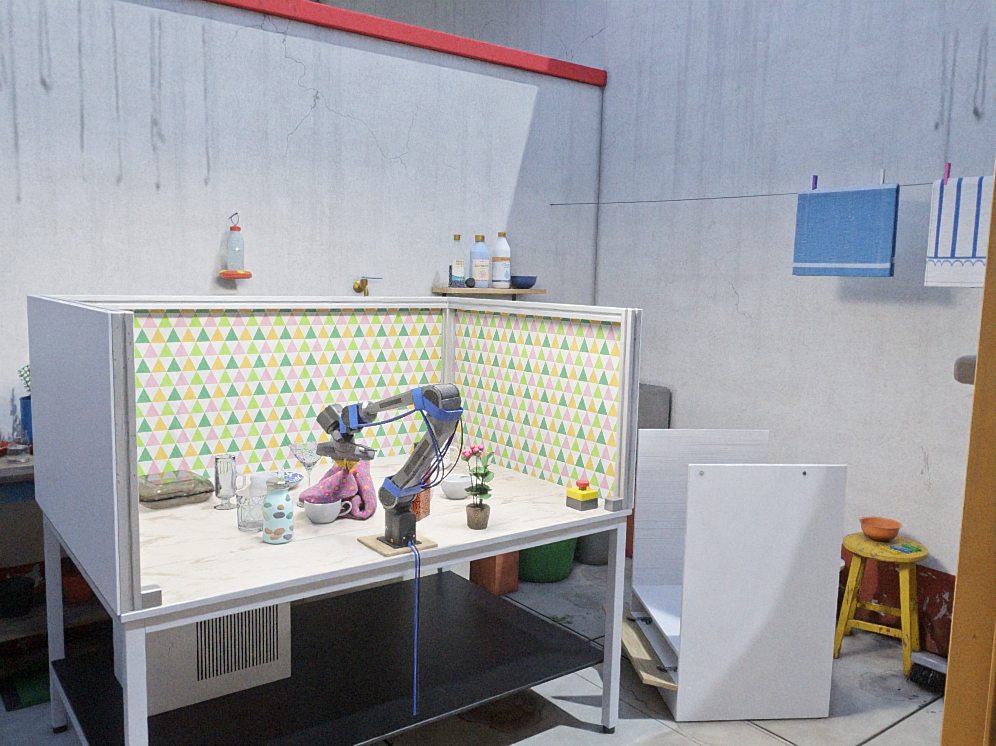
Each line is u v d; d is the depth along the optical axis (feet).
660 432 10.254
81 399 5.938
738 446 10.370
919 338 10.380
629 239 14.146
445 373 10.474
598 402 8.477
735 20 12.248
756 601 8.575
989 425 1.613
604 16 15.089
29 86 9.296
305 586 6.193
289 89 11.095
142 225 10.172
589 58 15.447
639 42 13.734
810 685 8.748
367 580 6.507
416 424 10.435
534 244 13.921
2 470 8.342
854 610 10.796
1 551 9.639
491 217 13.326
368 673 7.968
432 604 9.669
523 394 9.448
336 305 9.463
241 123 10.761
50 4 9.331
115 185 9.940
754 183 12.142
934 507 10.347
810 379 11.599
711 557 8.470
